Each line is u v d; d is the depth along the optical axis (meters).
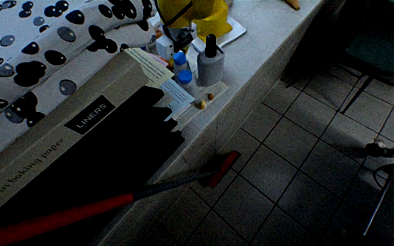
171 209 1.186
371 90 1.415
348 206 1.107
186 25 0.399
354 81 1.461
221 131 0.911
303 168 1.220
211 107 0.552
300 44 1.229
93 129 0.211
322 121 1.345
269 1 0.731
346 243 0.954
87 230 0.370
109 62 0.192
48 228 0.213
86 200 0.295
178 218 1.161
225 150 1.318
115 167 0.303
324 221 1.086
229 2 0.726
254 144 1.318
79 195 0.271
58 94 0.164
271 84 1.339
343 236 0.933
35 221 0.203
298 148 1.278
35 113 0.157
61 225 0.227
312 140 1.293
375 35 1.057
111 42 0.181
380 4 1.117
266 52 0.622
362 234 0.847
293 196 1.156
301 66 1.567
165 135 0.383
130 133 0.275
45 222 0.210
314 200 1.136
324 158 1.235
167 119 0.382
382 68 0.939
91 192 0.292
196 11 0.364
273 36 0.650
